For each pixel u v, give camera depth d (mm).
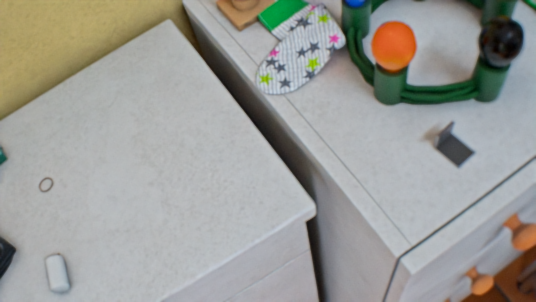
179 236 500
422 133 466
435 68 500
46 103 662
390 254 423
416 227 420
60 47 660
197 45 777
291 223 479
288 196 489
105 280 496
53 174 591
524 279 1038
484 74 431
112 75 653
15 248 532
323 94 524
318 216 632
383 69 464
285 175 503
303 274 699
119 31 687
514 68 472
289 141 555
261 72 559
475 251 523
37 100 671
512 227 475
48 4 605
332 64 542
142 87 626
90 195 559
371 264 506
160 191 536
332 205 530
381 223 432
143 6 676
